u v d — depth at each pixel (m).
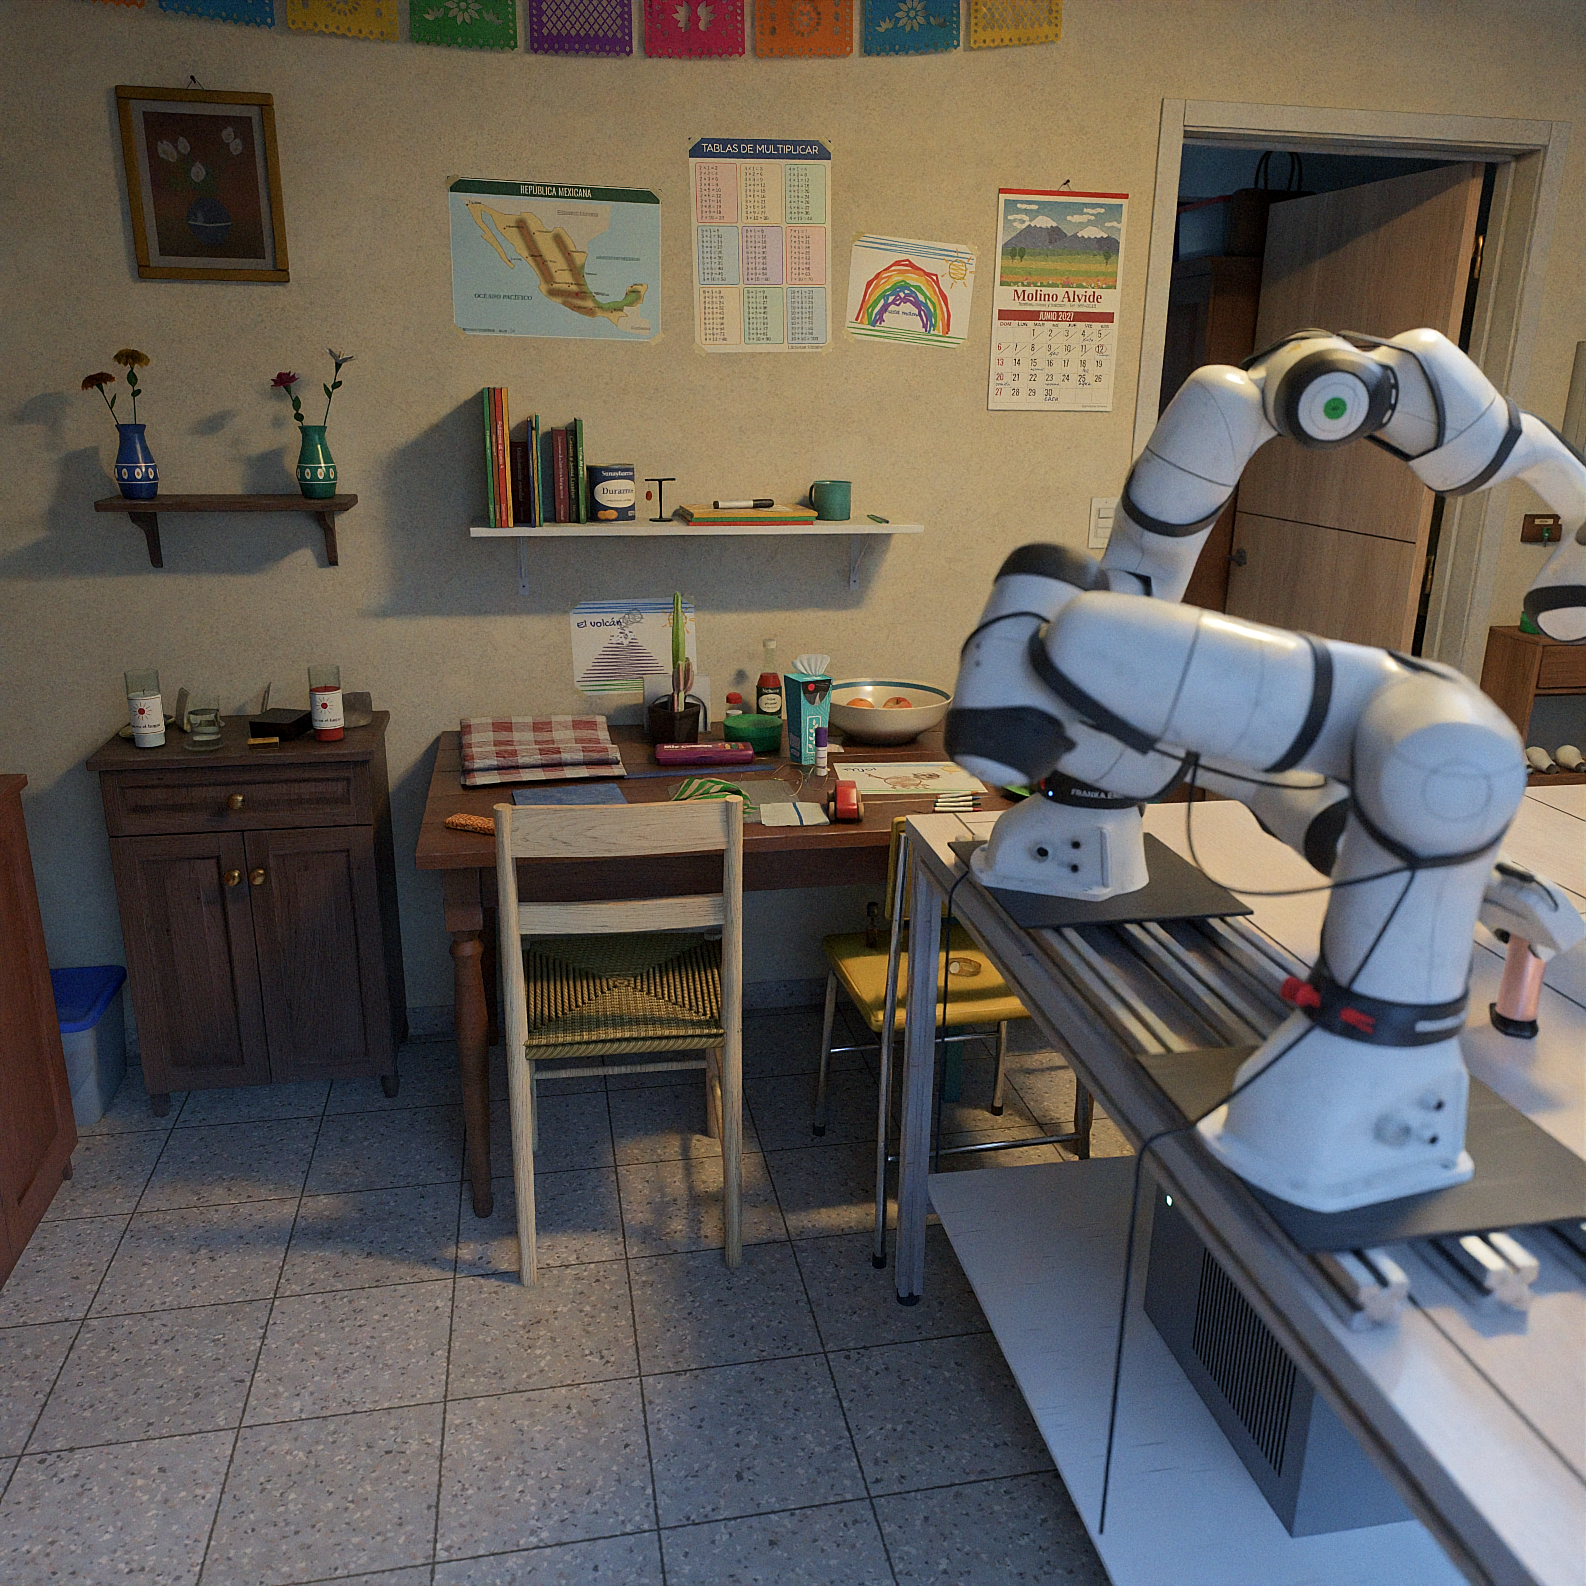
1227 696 1.011
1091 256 2.968
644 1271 2.363
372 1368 2.124
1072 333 3.010
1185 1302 1.799
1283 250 4.027
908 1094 2.161
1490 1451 0.847
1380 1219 1.003
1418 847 0.963
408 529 2.859
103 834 2.922
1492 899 1.327
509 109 2.662
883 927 3.364
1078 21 2.823
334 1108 2.871
